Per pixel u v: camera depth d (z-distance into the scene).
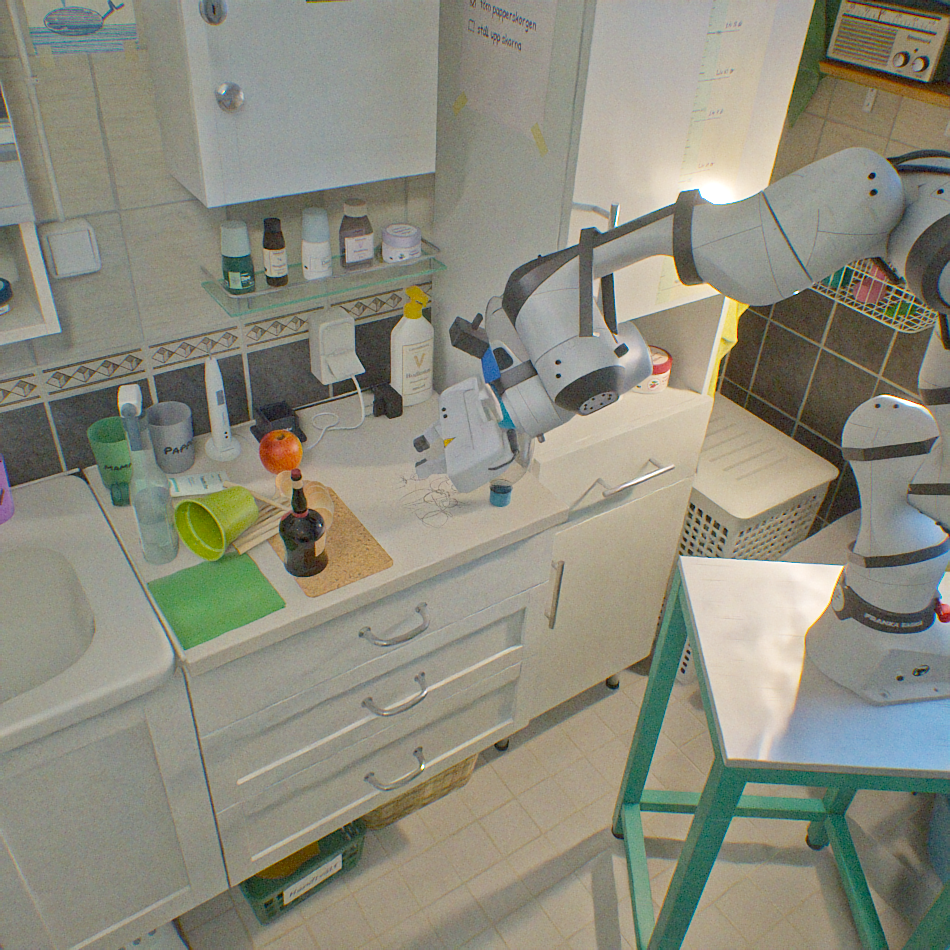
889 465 1.077
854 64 1.676
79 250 1.182
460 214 1.440
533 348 1.003
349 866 1.759
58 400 1.307
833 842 1.749
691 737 2.081
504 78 1.242
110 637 1.109
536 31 1.158
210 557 1.213
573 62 1.120
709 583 1.382
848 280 1.814
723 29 1.197
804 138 1.884
